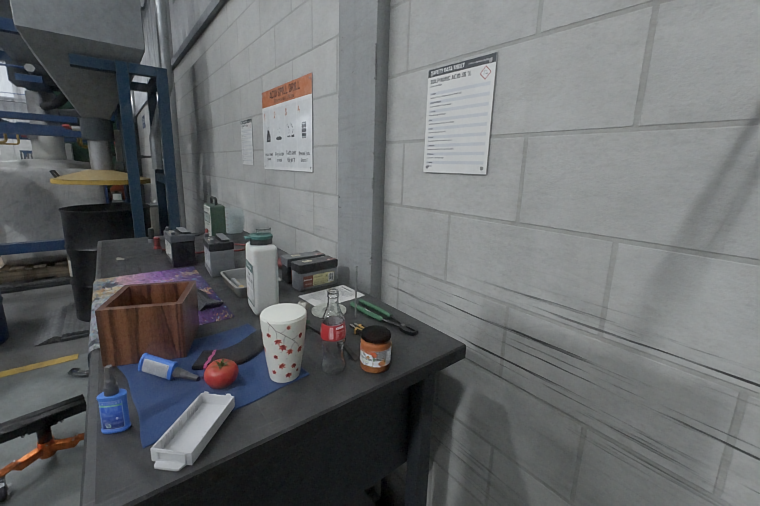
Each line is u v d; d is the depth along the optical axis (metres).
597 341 0.678
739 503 0.539
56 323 2.648
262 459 0.530
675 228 0.567
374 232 1.158
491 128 0.815
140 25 2.428
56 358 2.270
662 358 0.598
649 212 0.592
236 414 0.578
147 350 0.712
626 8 0.589
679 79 0.545
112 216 2.591
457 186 0.911
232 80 2.300
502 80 0.781
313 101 1.470
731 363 0.530
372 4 1.031
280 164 1.802
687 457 0.584
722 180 0.518
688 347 0.569
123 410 0.530
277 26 1.675
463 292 0.930
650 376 0.614
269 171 1.943
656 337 0.602
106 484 0.447
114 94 2.548
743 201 0.503
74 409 1.502
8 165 3.419
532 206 0.755
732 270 0.519
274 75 1.759
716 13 0.505
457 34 0.863
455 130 0.893
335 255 1.453
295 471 0.694
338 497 0.784
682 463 0.590
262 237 0.928
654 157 0.579
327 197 1.457
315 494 0.738
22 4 2.069
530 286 0.777
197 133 3.290
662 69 0.560
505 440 0.871
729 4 0.494
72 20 2.213
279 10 1.640
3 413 1.770
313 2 1.390
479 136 0.838
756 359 0.508
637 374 0.630
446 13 0.883
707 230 0.536
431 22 0.925
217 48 2.498
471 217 0.885
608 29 0.612
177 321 0.719
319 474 0.736
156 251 1.556
